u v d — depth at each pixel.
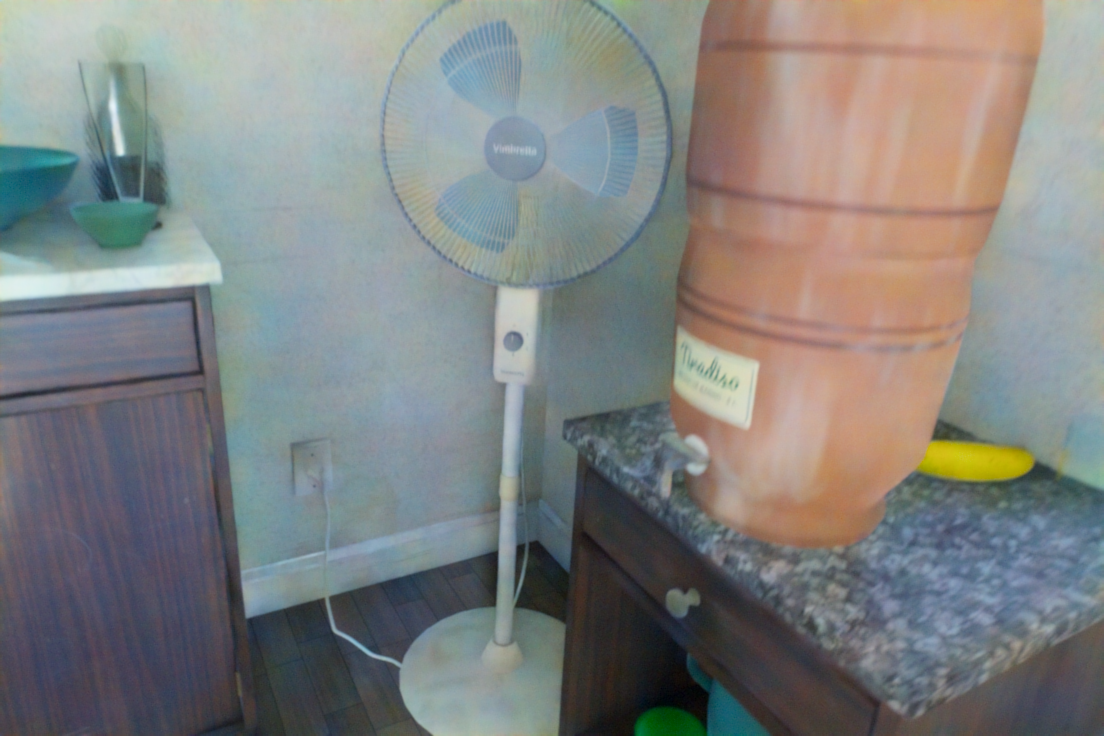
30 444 0.907
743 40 0.539
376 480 1.697
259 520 1.594
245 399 1.495
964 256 0.563
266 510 1.594
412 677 1.464
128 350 0.925
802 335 0.568
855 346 0.562
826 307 0.558
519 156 1.078
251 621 1.632
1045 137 0.805
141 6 1.207
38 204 1.004
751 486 0.643
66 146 1.221
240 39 1.288
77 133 1.222
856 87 0.502
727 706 0.940
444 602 1.722
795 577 0.618
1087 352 0.798
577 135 1.115
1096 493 0.775
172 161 1.299
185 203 1.330
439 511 1.806
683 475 0.767
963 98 0.502
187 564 1.051
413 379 1.657
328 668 1.518
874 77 0.497
